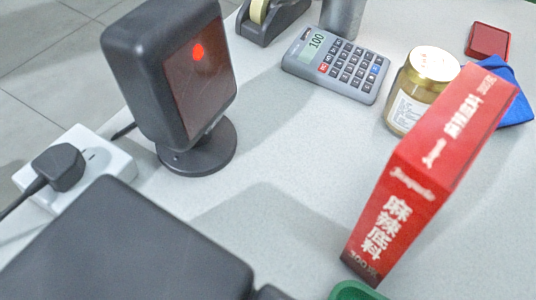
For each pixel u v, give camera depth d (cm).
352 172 44.1
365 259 34.1
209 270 22.7
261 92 51.0
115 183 25.9
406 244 28.6
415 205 25.6
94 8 210.1
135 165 40.3
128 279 22.0
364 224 31.2
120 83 33.8
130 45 29.9
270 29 55.4
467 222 41.3
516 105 49.4
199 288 22.0
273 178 42.7
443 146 24.9
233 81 40.4
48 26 197.4
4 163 145.4
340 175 43.7
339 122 48.8
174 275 22.4
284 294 23.1
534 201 43.7
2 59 179.8
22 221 37.3
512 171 46.1
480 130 26.0
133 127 45.6
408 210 26.4
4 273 21.7
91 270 22.2
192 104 35.4
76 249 22.8
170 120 34.2
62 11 206.1
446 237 39.9
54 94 169.0
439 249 39.0
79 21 202.0
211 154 42.6
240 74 52.9
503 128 50.5
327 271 36.7
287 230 39.0
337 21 56.3
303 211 40.5
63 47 188.5
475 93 28.3
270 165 43.8
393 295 35.8
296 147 45.7
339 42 56.0
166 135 35.7
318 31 57.3
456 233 40.3
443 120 26.3
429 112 26.7
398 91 44.9
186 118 35.2
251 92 50.9
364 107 50.8
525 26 66.4
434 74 41.2
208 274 22.6
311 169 43.9
